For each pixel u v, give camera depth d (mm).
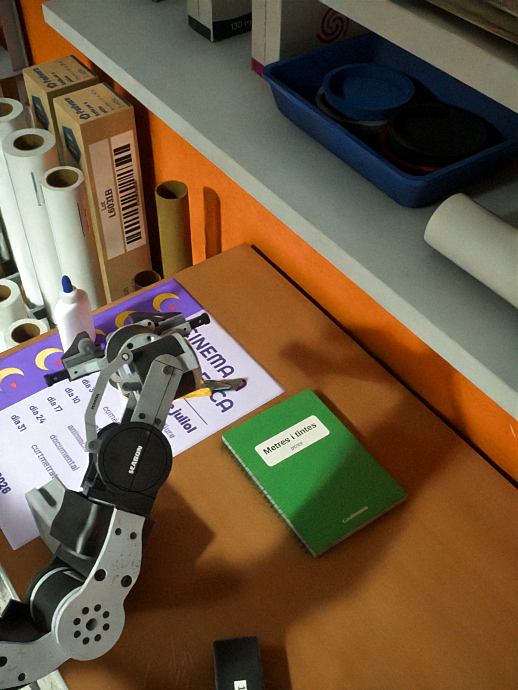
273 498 963
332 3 463
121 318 1193
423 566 919
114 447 639
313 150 659
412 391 1128
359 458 1006
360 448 1017
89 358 776
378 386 1109
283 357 1144
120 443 640
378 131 669
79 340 826
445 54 408
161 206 1299
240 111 700
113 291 1678
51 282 1583
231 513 963
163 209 1301
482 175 623
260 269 1277
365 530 951
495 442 1018
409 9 418
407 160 639
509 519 965
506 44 392
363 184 626
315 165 644
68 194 1304
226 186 1328
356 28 735
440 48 410
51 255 1530
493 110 649
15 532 940
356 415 1072
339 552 930
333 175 634
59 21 828
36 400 1080
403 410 1080
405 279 549
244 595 891
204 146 678
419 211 603
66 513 665
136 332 736
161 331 801
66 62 1523
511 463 1009
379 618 875
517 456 992
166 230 1334
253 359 1140
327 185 625
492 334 513
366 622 871
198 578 904
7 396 1084
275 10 678
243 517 960
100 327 1179
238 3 778
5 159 1495
